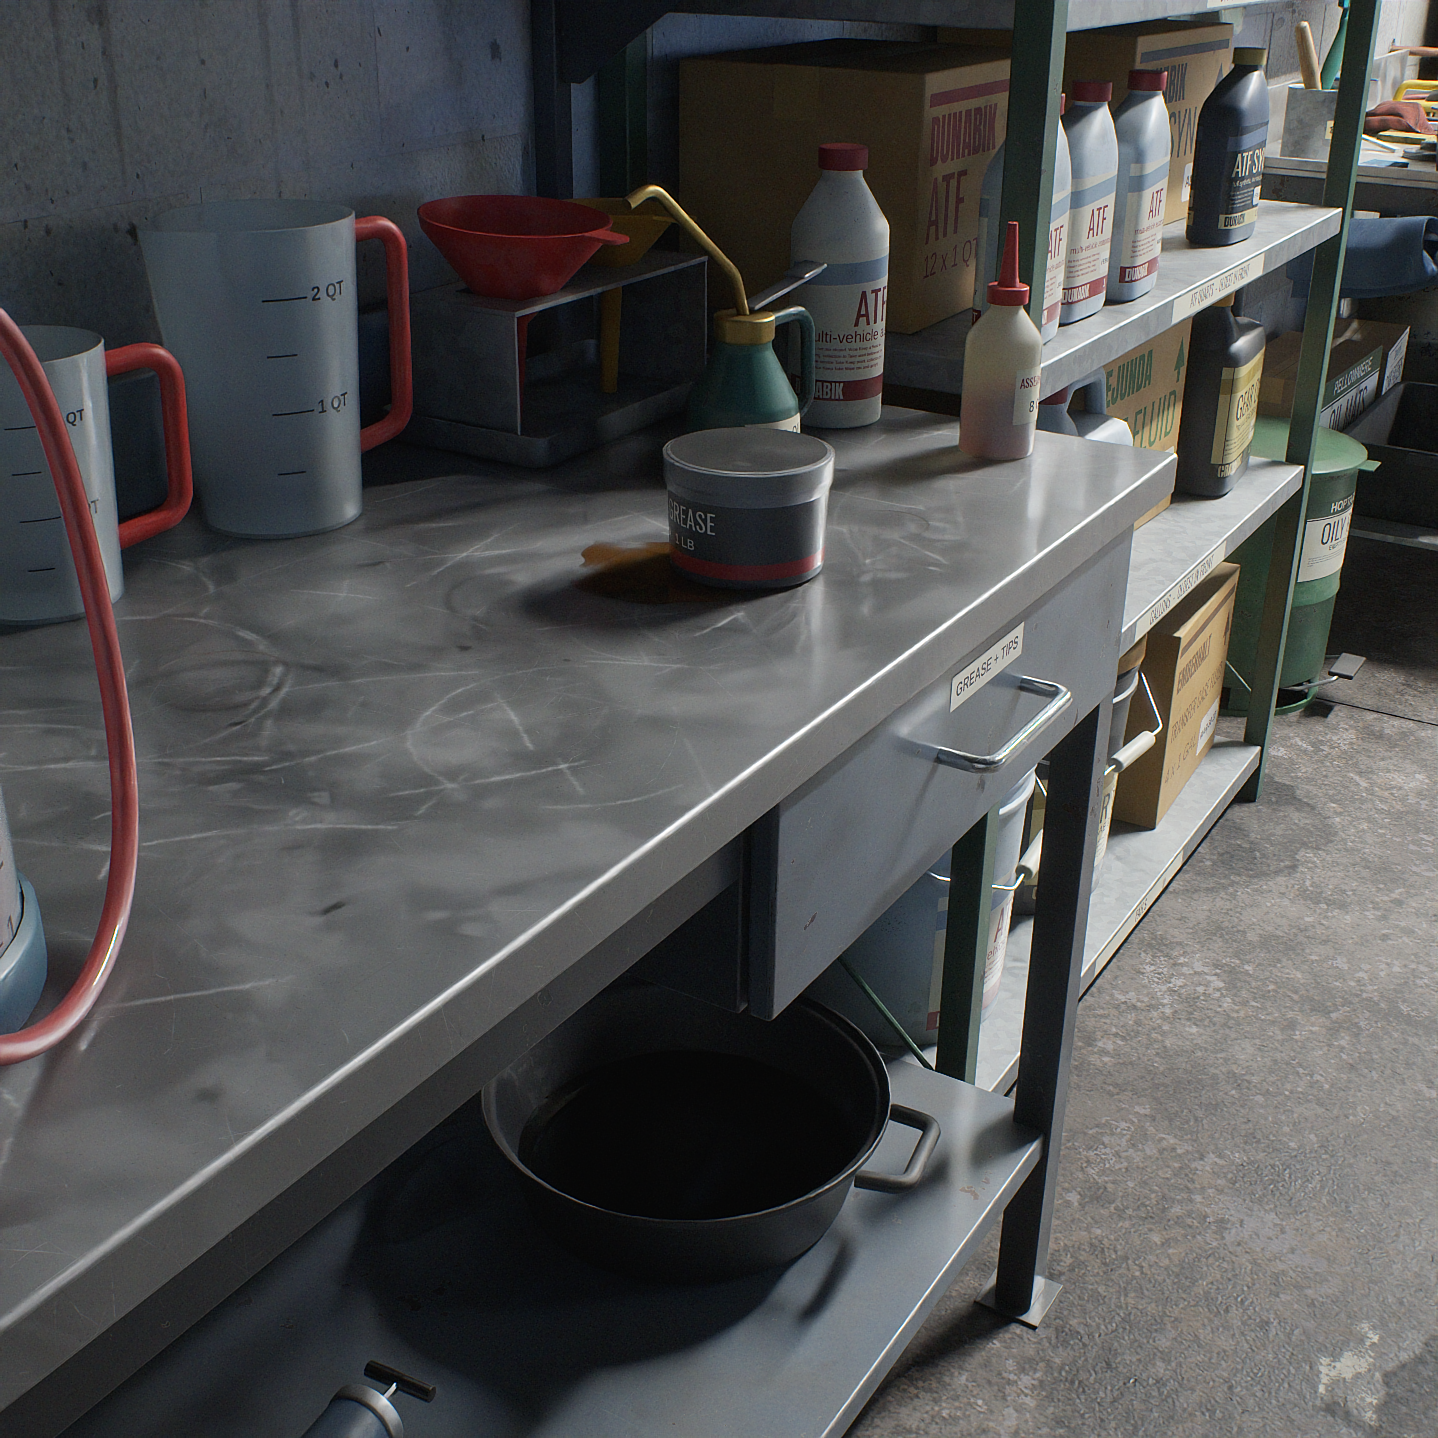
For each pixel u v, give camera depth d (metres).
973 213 1.772
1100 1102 2.134
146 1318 0.673
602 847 0.858
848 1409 1.409
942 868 1.956
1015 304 1.400
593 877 0.832
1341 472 2.952
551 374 1.652
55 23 1.179
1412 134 3.528
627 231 1.500
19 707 0.996
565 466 1.416
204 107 1.303
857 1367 1.443
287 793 0.905
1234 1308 1.822
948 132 1.681
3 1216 0.615
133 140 1.256
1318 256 2.490
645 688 1.027
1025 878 1.984
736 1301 1.510
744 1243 1.492
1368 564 3.852
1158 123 1.811
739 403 1.376
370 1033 0.717
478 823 0.878
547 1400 1.408
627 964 0.930
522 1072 1.690
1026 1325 1.800
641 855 0.856
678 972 1.075
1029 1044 1.691
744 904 1.033
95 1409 1.393
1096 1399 1.711
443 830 0.871
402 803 0.897
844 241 1.451
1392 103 3.590
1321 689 3.245
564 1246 1.552
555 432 1.493
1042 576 1.249
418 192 1.523
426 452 1.448
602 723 0.984
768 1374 1.435
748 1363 1.446
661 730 0.976
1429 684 3.270
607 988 1.763
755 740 0.966
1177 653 2.429
